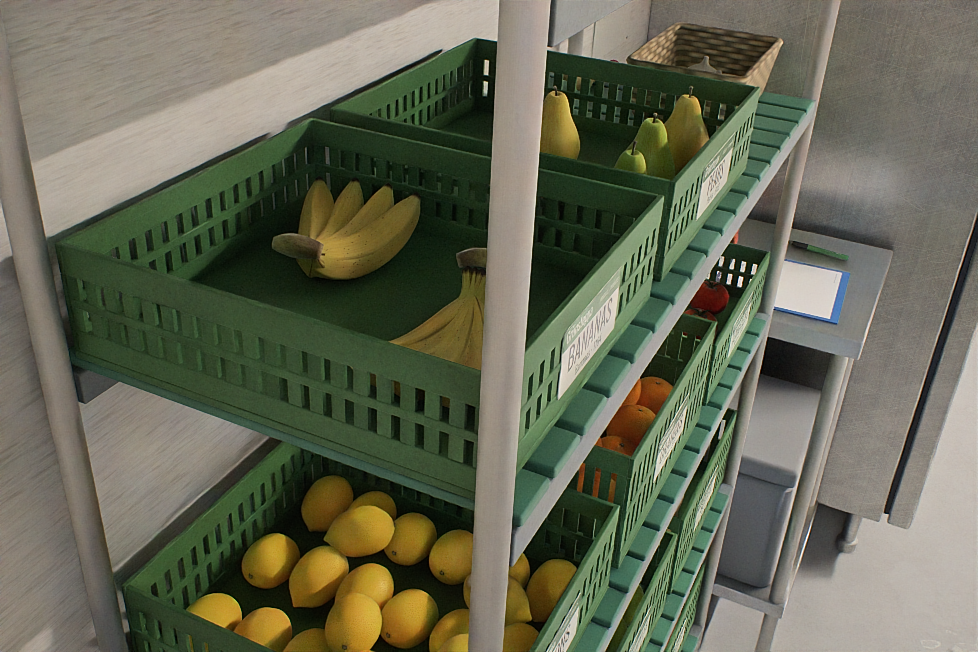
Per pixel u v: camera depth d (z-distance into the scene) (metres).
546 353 0.745
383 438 0.744
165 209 0.915
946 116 2.053
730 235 1.216
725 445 1.930
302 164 1.096
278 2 1.050
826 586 2.564
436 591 1.184
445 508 1.322
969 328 2.225
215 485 1.177
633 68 1.315
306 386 0.833
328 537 1.176
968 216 2.121
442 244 1.071
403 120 1.355
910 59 2.036
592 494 1.247
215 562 1.146
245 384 0.794
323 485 1.253
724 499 1.977
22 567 0.928
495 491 0.673
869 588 2.564
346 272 0.967
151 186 0.950
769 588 2.273
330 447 0.775
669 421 1.306
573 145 1.220
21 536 0.916
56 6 0.800
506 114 0.542
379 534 1.158
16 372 0.861
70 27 0.817
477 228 1.057
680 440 1.418
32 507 0.919
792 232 2.250
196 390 0.817
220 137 1.022
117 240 0.871
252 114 1.059
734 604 2.497
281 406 0.779
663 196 0.949
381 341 0.706
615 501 1.192
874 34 2.045
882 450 2.451
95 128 0.869
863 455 2.480
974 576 2.617
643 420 1.380
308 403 0.813
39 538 0.938
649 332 0.949
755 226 2.270
